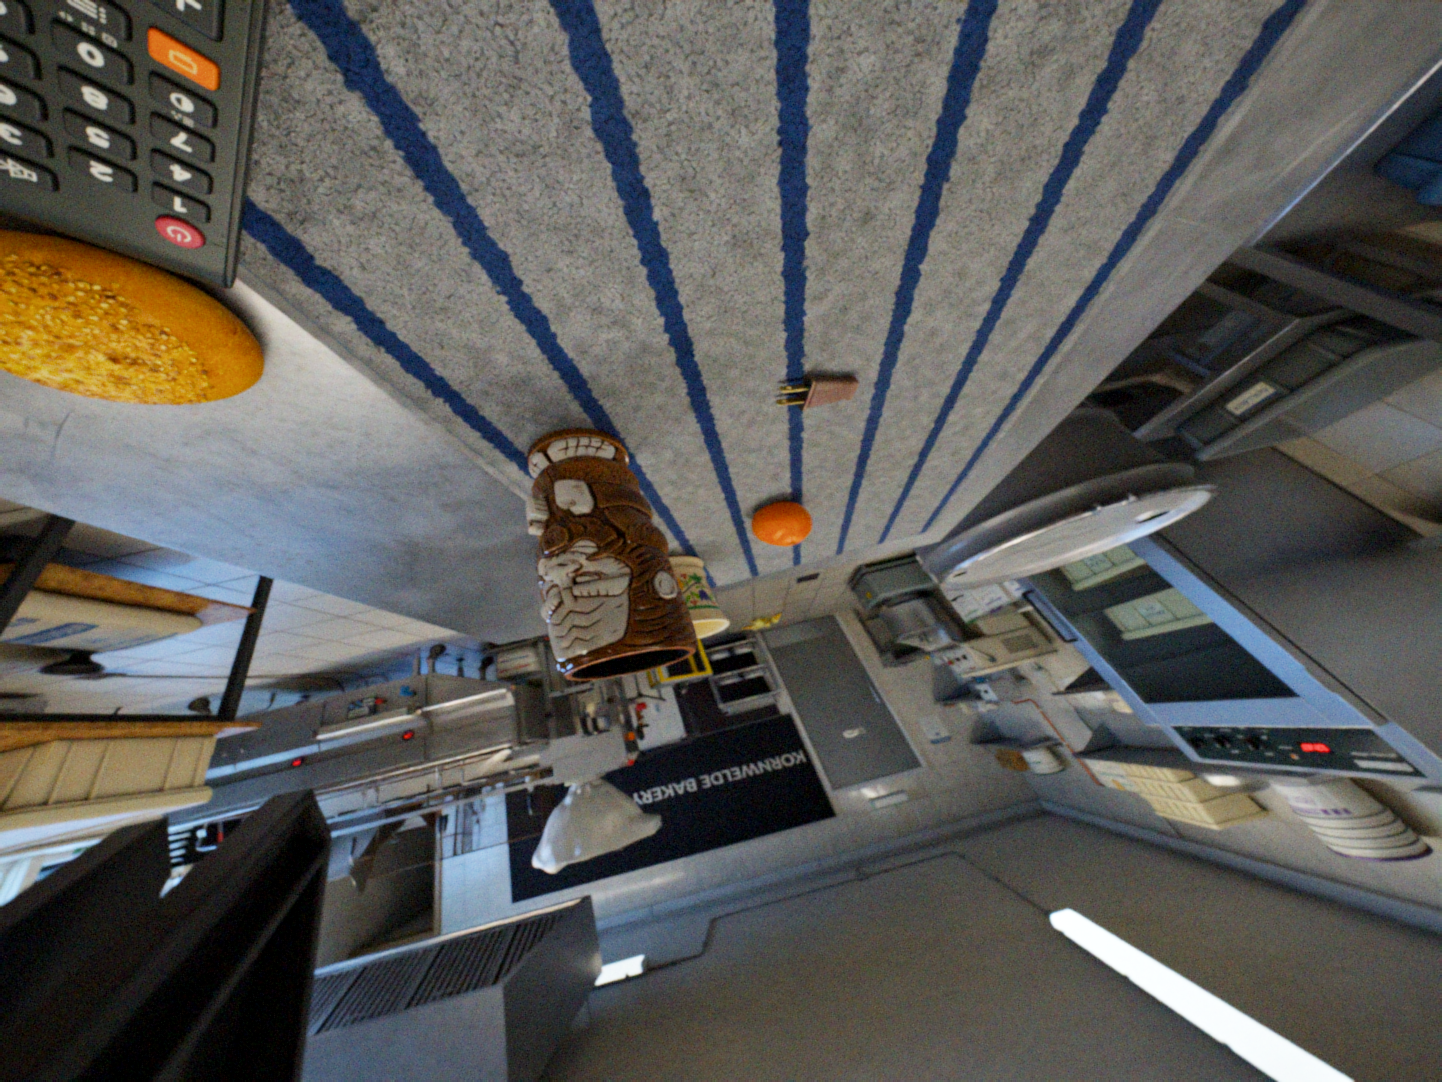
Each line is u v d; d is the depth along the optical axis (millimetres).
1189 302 1478
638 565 208
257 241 150
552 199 159
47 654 1404
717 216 177
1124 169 199
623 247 179
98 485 230
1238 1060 1416
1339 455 1469
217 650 2204
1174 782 2231
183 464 230
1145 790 2440
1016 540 941
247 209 142
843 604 4843
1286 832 2091
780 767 4323
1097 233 227
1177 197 218
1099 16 147
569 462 248
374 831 2953
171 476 236
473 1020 1812
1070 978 1939
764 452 342
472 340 201
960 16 139
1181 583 1383
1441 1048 1305
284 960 54
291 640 2301
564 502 226
